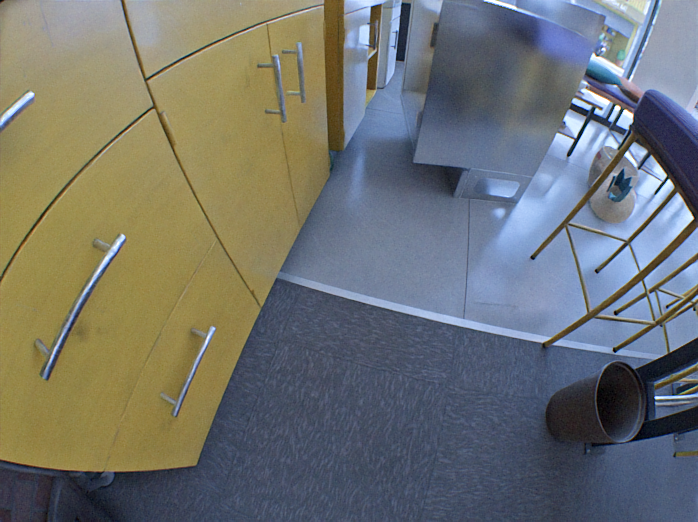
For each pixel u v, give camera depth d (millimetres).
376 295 855
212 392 506
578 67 611
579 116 1987
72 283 187
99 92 167
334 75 860
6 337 102
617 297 490
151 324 319
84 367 201
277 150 583
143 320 302
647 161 1383
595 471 490
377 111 1566
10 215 106
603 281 909
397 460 575
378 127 1447
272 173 591
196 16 240
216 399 525
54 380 155
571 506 438
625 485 428
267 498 493
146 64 208
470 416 641
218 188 420
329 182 1154
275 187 623
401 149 1326
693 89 1135
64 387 167
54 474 232
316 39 578
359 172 1201
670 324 770
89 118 167
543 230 1056
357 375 708
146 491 431
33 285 138
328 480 538
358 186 1146
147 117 241
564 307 840
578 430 473
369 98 1423
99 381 222
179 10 211
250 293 619
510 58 643
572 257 976
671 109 308
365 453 585
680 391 553
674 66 1132
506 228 1048
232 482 506
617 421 464
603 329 782
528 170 983
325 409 649
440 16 573
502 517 459
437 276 904
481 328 795
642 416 391
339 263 918
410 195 1128
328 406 654
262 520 454
